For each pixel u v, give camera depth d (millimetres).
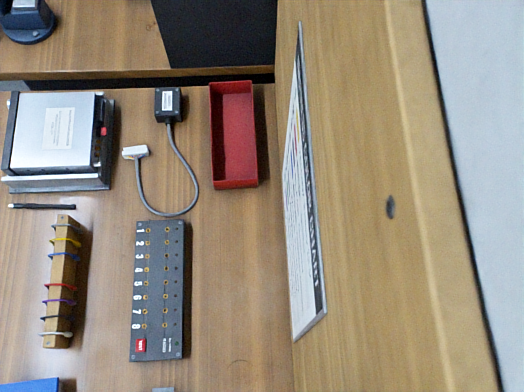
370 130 234
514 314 150
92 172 1024
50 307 906
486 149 162
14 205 1032
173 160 1080
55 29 1199
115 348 944
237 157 1079
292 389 918
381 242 222
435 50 202
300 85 512
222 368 930
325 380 441
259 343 946
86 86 1252
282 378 924
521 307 146
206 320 961
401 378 202
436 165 178
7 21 1152
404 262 190
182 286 954
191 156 1083
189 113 1120
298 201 589
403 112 186
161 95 1095
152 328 927
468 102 173
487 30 159
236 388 918
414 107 186
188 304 971
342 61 297
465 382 153
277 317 962
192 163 1077
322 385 464
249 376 925
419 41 197
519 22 141
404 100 187
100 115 1049
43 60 1169
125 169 1072
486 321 167
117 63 1167
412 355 186
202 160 1080
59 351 942
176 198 1049
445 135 183
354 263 285
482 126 164
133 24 1205
